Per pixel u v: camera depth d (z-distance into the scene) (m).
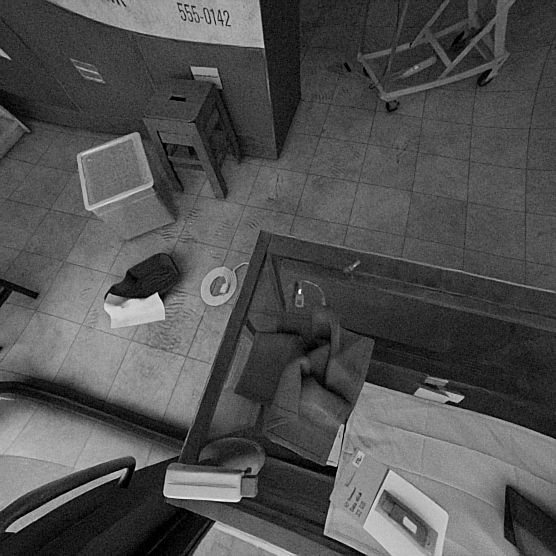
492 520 0.444
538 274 1.540
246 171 1.933
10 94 2.132
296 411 0.484
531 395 0.495
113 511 0.544
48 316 1.655
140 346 1.554
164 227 1.818
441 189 1.775
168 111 1.441
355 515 0.450
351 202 1.787
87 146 2.132
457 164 1.835
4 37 1.771
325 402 0.480
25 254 1.822
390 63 1.721
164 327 1.582
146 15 1.366
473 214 1.698
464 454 0.470
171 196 1.902
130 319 1.612
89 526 0.500
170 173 1.781
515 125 1.913
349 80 2.185
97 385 1.494
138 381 1.488
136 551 0.630
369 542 0.440
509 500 0.449
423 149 1.896
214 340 1.536
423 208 1.735
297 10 1.638
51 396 1.410
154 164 2.014
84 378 1.512
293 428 0.502
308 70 2.259
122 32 1.467
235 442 0.427
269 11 1.288
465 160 1.842
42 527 0.519
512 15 2.244
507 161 1.817
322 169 1.894
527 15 2.221
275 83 1.569
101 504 0.586
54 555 0.451
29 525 0.523
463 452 0.471
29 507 0.450
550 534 0.423
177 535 0.759
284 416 0.505
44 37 1.661
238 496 0.283
